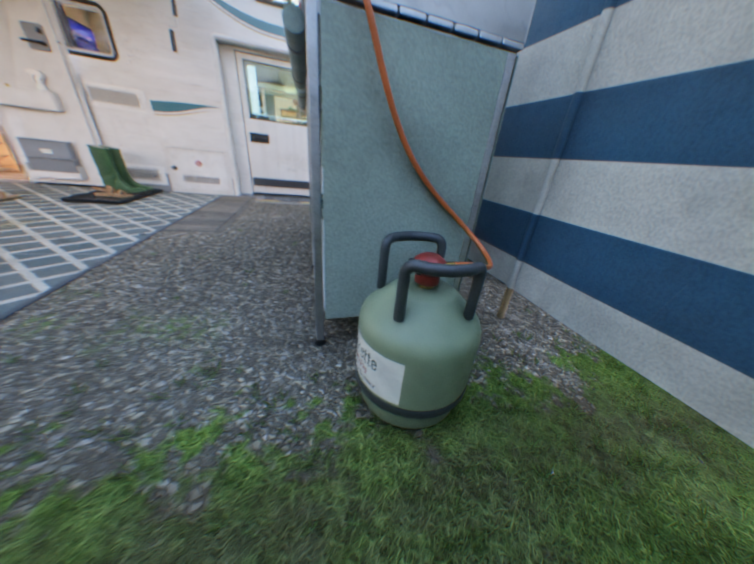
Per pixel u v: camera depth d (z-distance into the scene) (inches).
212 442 20.15
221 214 81.16
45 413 20.78
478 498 18.65
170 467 18.34
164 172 101.57
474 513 17.81
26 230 53.11
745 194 18.30
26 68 78.95
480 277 18.59
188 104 94.83
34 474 17.16
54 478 17.08
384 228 26.78
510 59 22.89
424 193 26.13
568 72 29.82
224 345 29.75
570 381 30.48
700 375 20.80
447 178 26.22
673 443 24.44
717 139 19.42
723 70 18.99
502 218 40.77
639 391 30.21
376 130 22.43
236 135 106.78
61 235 52.72
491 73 22.85
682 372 21.78
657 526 18.27
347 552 15.40
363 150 22.78
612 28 25.46
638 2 23.45
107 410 21.53
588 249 28.46
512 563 15.74
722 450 24.33
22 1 73.22
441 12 19.77
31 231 52.92
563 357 34.44
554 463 21.52
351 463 19.85
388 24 19.37
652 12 22.58
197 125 98.22
